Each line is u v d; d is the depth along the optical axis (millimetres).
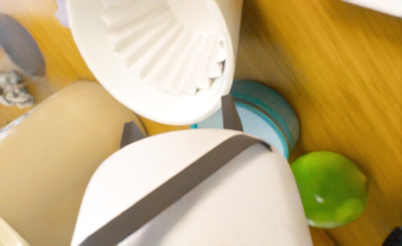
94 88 350
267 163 92
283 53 216
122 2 203
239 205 80
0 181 263
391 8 125
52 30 345
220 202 80
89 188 109
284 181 90
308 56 207
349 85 204
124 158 103
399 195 235
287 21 201
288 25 202
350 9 177
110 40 213
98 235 69
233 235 74
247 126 242
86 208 102
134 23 220
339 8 180
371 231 273
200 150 93
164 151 96
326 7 183
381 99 199
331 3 181
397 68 183
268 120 218
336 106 218
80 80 369
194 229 76
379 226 264
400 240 250
